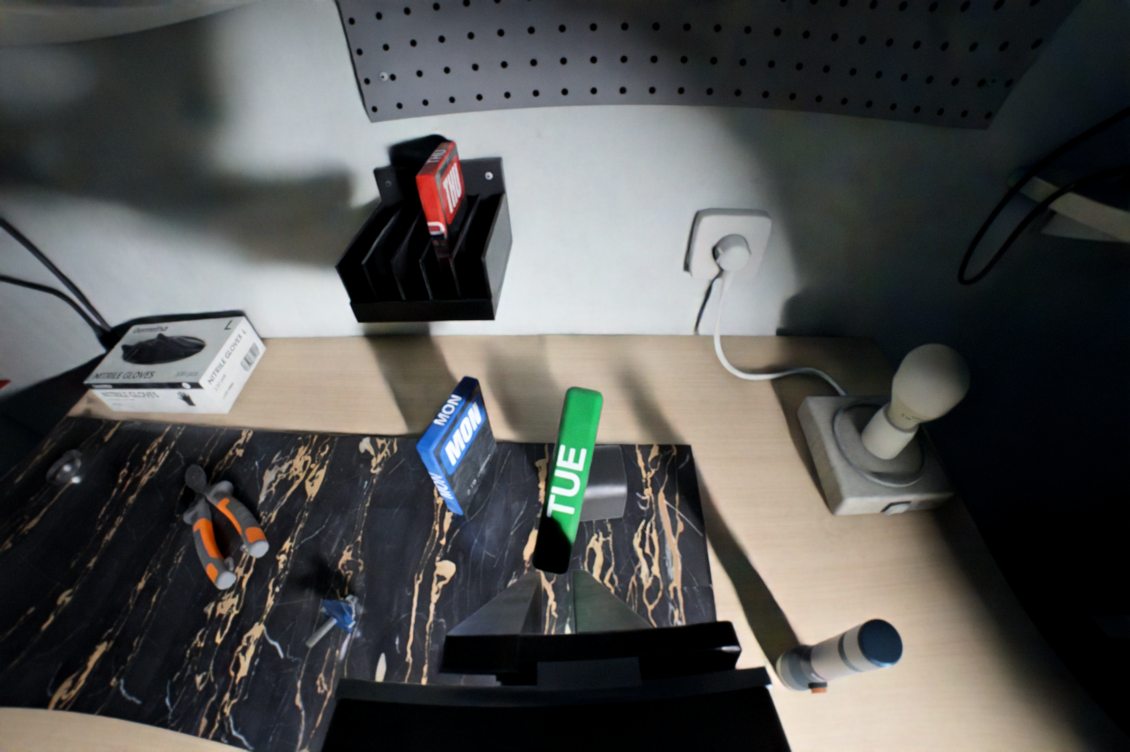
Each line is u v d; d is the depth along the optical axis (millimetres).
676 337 562
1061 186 316
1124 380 561
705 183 415
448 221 354
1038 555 1042
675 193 426
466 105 357
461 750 73
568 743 74
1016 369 561
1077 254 412
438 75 338
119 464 465
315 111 380
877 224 423
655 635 90
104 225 479
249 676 306
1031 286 451
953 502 368
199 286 555
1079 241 401
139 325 571
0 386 786
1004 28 265
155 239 496
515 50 321
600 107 370
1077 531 1031
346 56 343
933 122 319
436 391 524
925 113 315
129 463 465
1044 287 449
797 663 268
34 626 331
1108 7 270
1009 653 275
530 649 89
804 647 275
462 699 83
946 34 271
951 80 293
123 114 374
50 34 239
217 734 274
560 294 534
